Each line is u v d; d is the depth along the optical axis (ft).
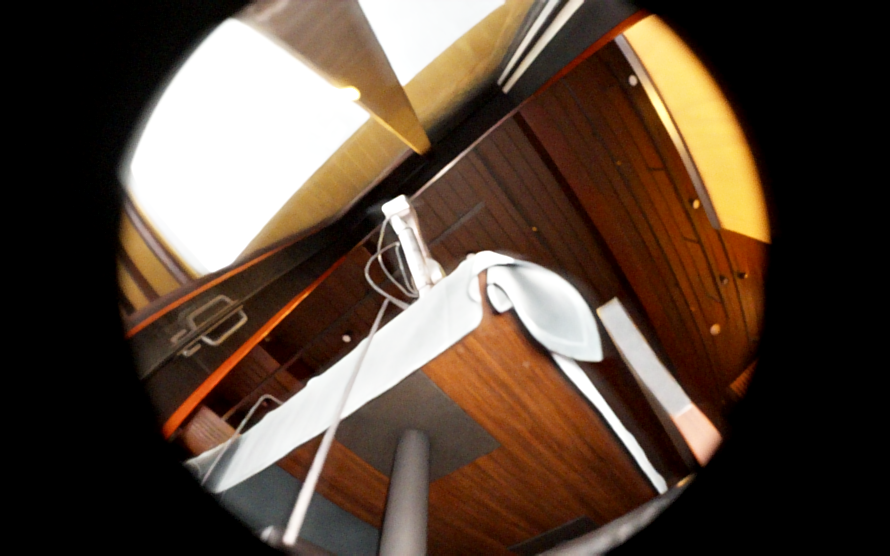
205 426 12.442
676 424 1.295
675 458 13.353
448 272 9.828
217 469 1.672
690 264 9.748
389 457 2.047
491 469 2.122
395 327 1.628
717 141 2.440
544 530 2.465
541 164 8.708
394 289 9.024
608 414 1.411
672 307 10.306
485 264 1.000
